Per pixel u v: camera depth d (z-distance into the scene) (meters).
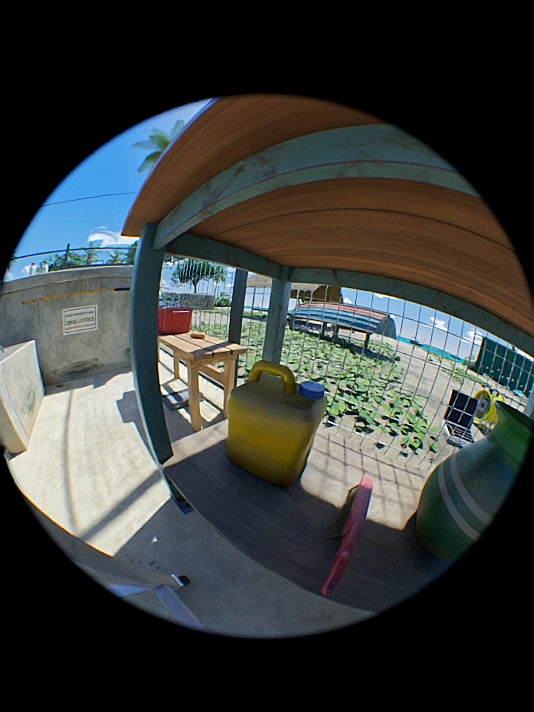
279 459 0.316
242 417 0.330
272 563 0.159
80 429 0.530
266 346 0.604
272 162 0.063
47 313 0.561
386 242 0.181
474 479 0.088
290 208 0.166
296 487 0.341
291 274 0.517
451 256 0.113
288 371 0.340
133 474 0.466
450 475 0.143
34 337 0.491
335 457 0.441
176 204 0.145
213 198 0.103
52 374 0.703
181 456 0.379
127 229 0.179
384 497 0.283
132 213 0.135
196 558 0.247
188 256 0.285
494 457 0.072
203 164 0.076
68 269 0.592
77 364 0.921
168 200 0.131
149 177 0.074
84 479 0.318
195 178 0.097
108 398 0.865
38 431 0.321
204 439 0.460
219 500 0.284
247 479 0.353
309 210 0.162
